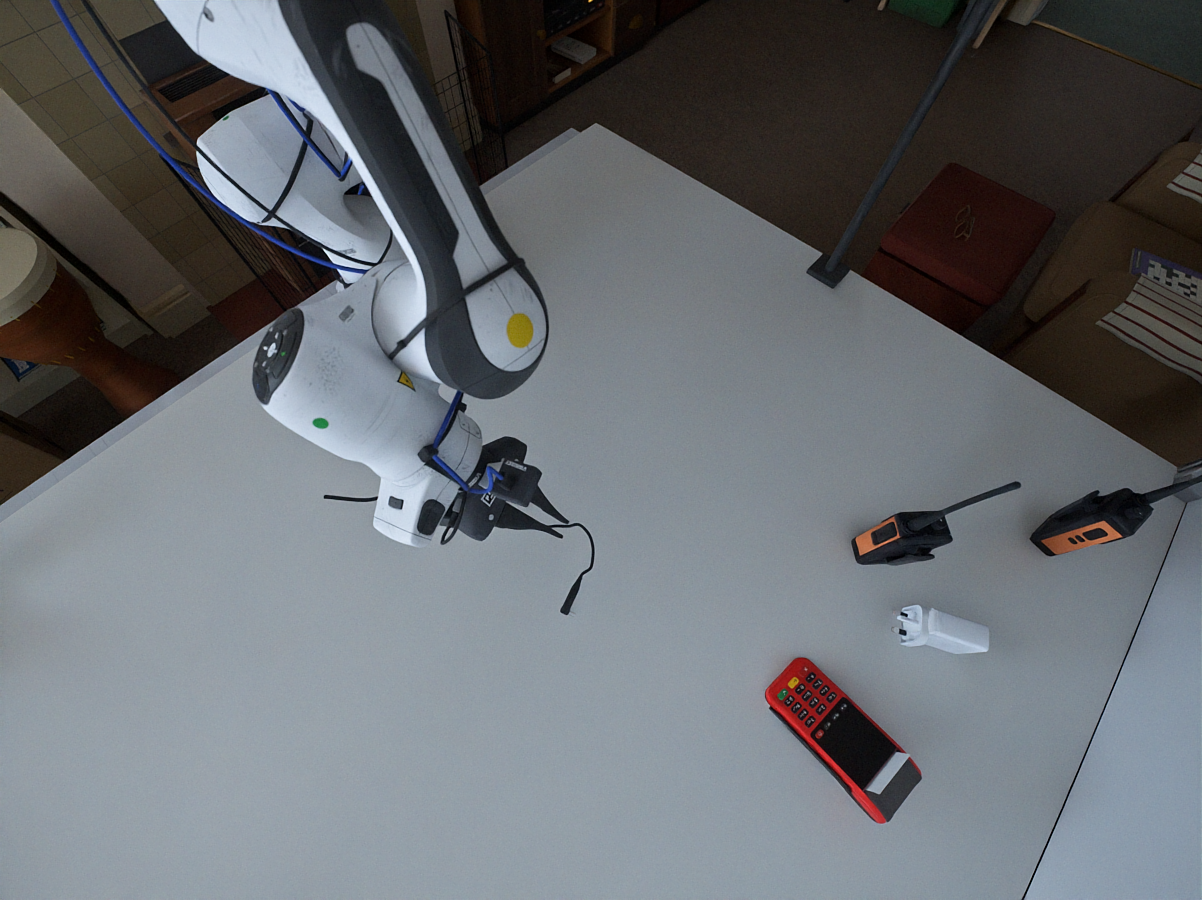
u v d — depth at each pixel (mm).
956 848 551
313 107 265
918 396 811
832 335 863
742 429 782
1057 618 661
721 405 800
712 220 984
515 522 542
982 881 538
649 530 710
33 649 632
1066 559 696
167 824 555
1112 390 1184
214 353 1686
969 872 542
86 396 1609
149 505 719
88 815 557
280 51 249
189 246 1576
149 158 1363
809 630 653
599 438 773
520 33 1919
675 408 797
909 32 2641
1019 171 2144
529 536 705
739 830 559
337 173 544
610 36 2296
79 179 1292
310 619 653
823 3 2764
